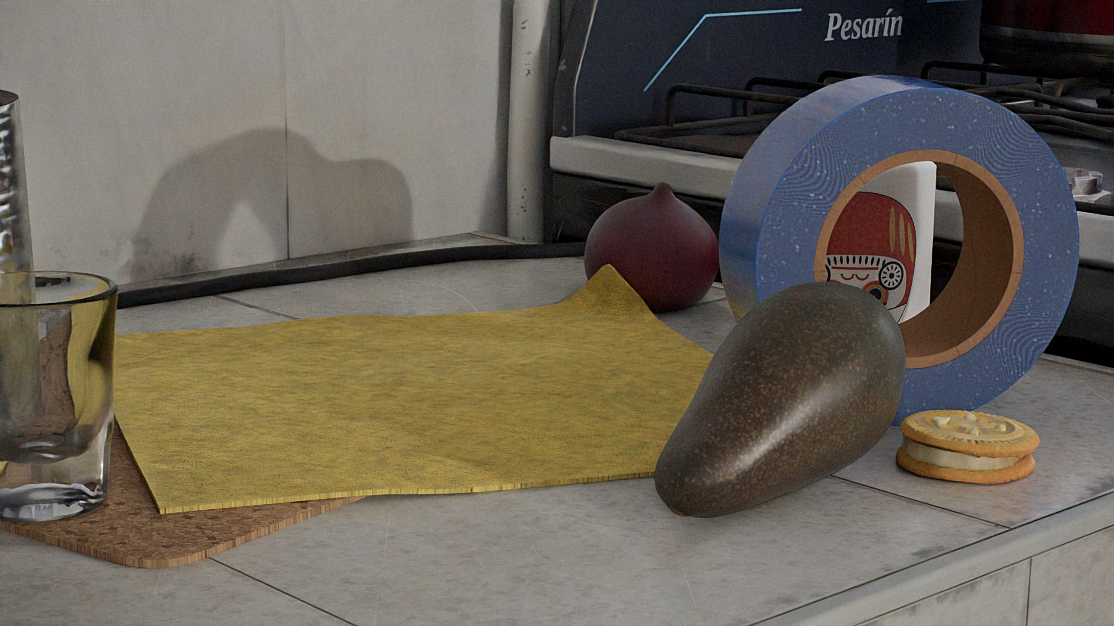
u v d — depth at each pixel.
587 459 0.717
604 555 0.624
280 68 1.055
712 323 0.941
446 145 1.142
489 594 0.589
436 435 0.735
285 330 0.895
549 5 1.145
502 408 0.772
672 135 1.181
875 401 0.668
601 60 1.130
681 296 0.948
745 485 0.643
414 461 0.702
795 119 0.766
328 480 0.680
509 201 1.167
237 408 0.767
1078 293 0.894
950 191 0.951
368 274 1.043
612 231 0.948
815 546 0.634
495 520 0.655
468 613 0.574
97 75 0.981
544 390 0.799
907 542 0.639
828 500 0.681
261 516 0.648
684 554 0.625
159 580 0.597
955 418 0.727
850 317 0.669
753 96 1.109
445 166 1.144
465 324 0.923
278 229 1.071
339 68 1.081
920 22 1.326
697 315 0.958
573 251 1.084
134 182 1.006
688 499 0.640
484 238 1.147
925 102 0.744
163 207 1.020
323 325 0.905
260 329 0.904
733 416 0.647
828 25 1.262
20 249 0.686
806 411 0.652
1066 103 1.089
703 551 0.628
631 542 0.636
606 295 0.949
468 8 1.136
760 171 0.760
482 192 1.167
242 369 0.826
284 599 0.583
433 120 1.132
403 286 1.014
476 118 1.154
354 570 0.608
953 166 0.768
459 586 0.595
